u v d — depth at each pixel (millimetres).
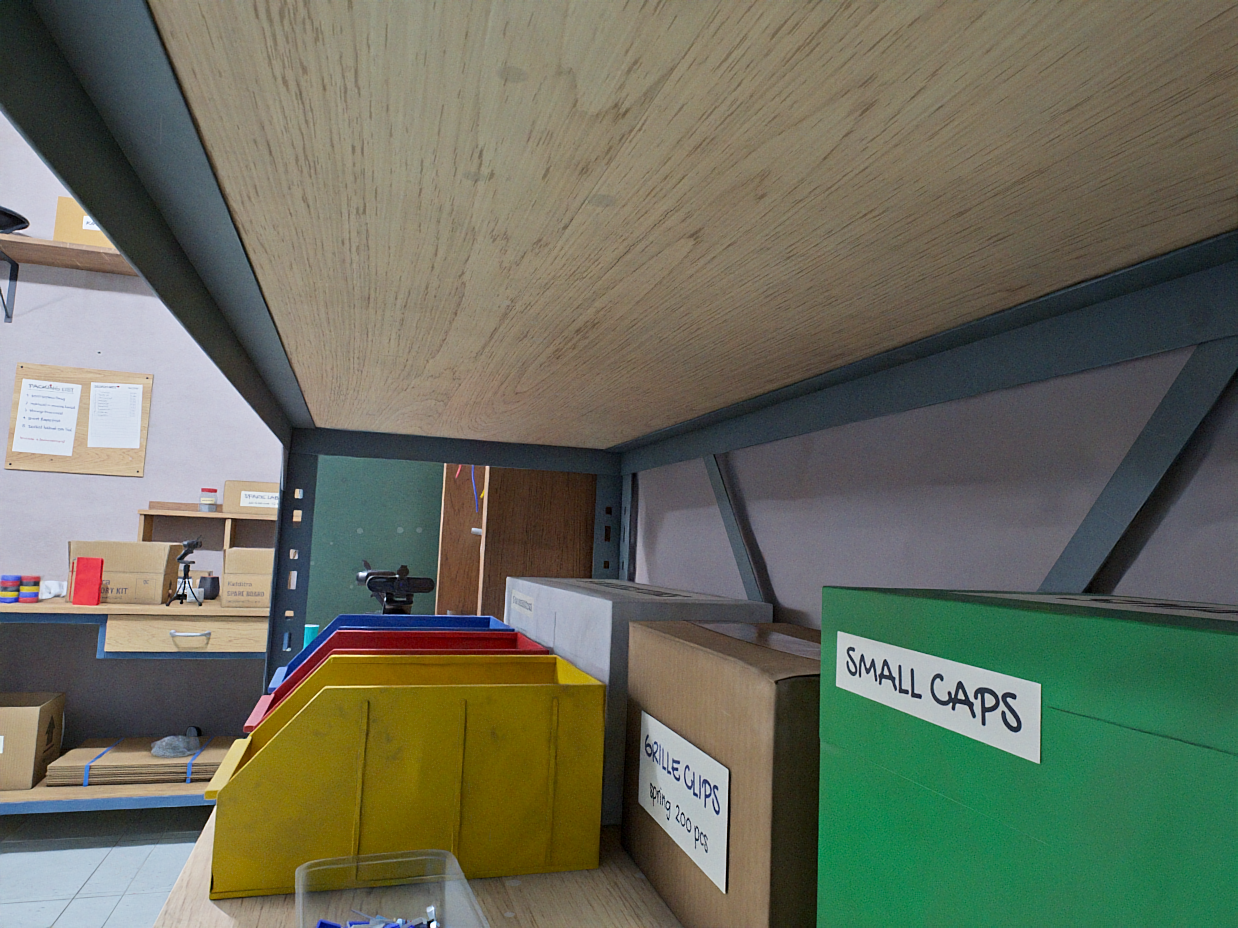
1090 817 220
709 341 560
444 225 372
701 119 271
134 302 3673
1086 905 219
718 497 883
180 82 261
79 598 2885
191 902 491
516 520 1196
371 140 294
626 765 614
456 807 541
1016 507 502
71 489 3536
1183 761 196
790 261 400
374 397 842
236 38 236
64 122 247
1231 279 367
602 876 557
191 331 443
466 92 260
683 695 510
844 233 362
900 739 306
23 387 3503
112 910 2438
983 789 262
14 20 210
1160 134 267
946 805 279
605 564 1233
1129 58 228
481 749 552
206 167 315
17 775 2851
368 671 673
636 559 1181
